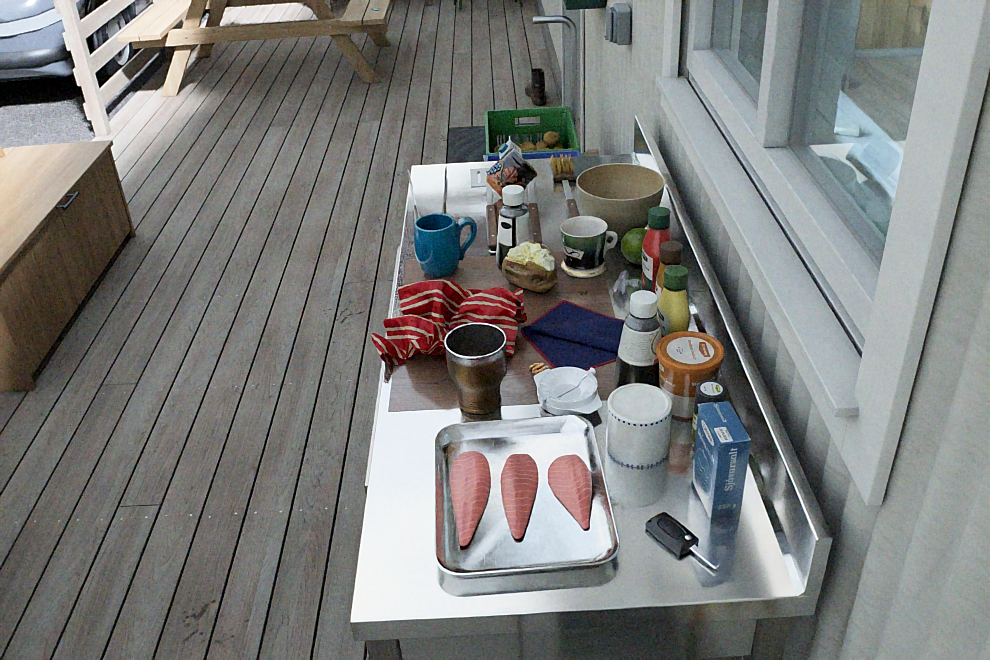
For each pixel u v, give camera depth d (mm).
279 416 2859
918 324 836
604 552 1163
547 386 1438
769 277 1206
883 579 1006
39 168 3531
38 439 2816
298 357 3130
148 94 5678
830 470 1136
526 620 1106
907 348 851
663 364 1349
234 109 5338
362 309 3374
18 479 2661
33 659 2113
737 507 1204
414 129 4904
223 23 7090
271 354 3153
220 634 2158
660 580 1129
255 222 4039
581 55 3752
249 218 4076
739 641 1166
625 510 1235
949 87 736
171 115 5316
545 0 6027
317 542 2398
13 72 5304
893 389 882
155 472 2661
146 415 2894
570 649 1165
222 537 2428
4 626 2199
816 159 1343
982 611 795
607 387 1466
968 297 794
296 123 5078
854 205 1210
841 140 1527
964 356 813
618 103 2896
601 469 1274
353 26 5374
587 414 1412
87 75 4896
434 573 1157
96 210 3611
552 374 1460
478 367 1354
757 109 1522
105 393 3006
